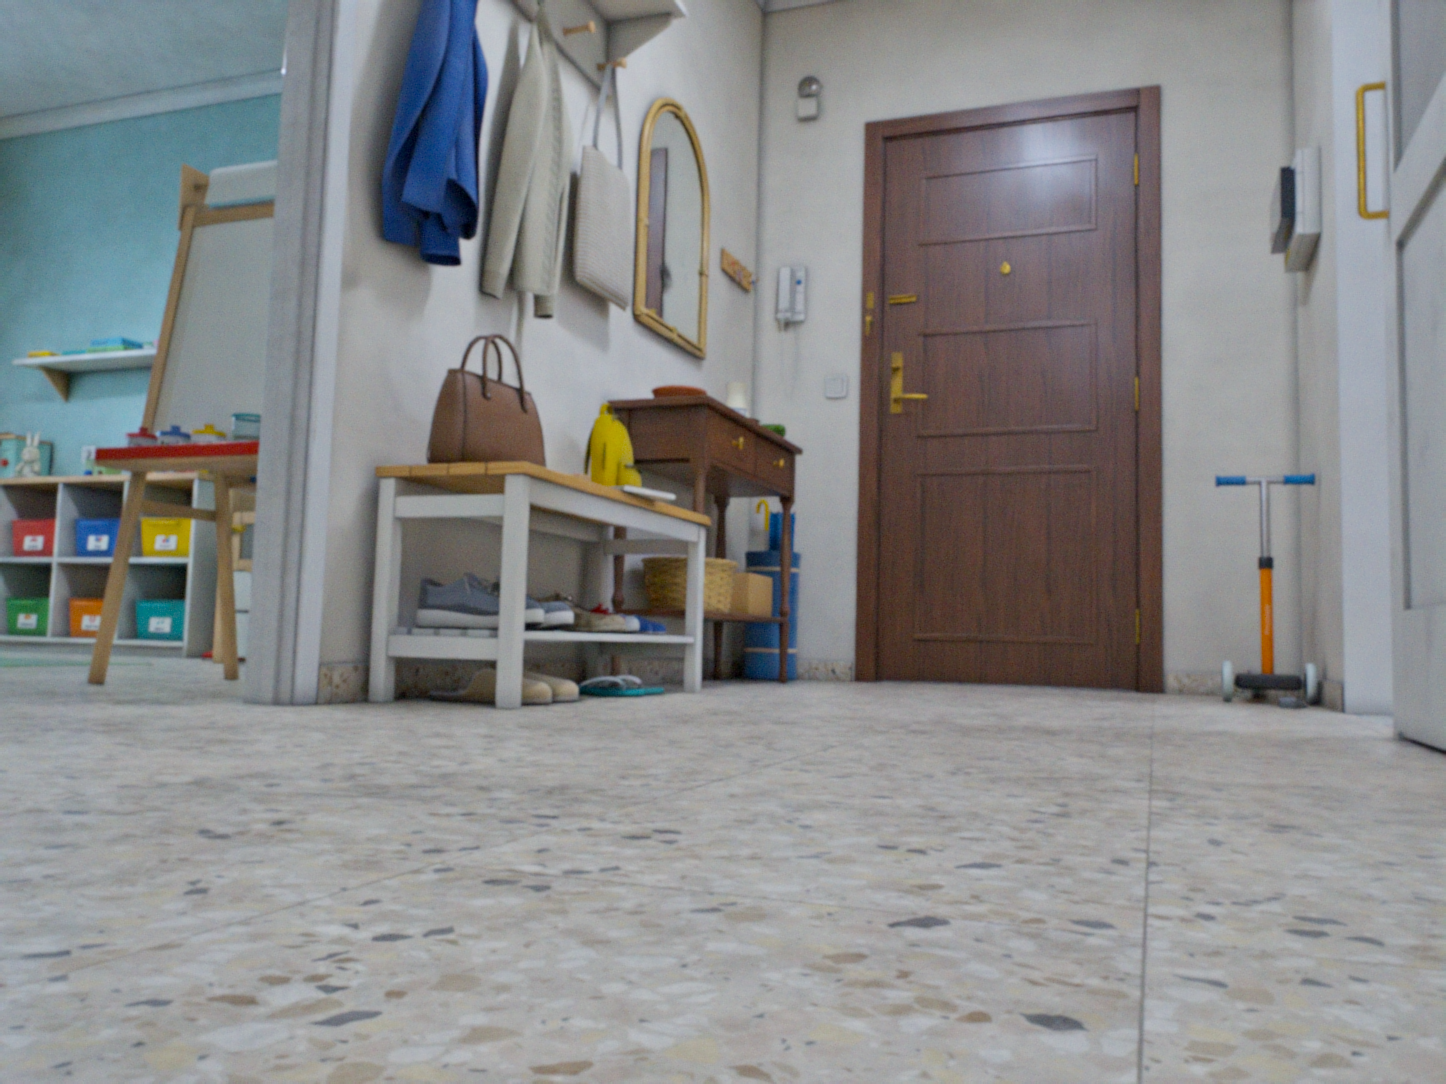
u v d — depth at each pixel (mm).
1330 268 3141
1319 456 3366
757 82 4587
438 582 2403
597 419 2988
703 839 813
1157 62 4120
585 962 498
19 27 5081
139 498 2706
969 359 4255
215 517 2968
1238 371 3936
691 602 3045
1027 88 4269
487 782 1093
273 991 446
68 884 619
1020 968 508
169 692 2406
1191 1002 465
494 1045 394
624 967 492
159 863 680
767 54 4638
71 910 563
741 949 526
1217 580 3899
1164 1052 406
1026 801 1064
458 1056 383
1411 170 1904
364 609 2295
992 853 790
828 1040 409
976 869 731
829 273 4465
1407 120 2005
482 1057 383
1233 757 1576
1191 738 1906
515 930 549
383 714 1941
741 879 680
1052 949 541
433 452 2294
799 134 4560
